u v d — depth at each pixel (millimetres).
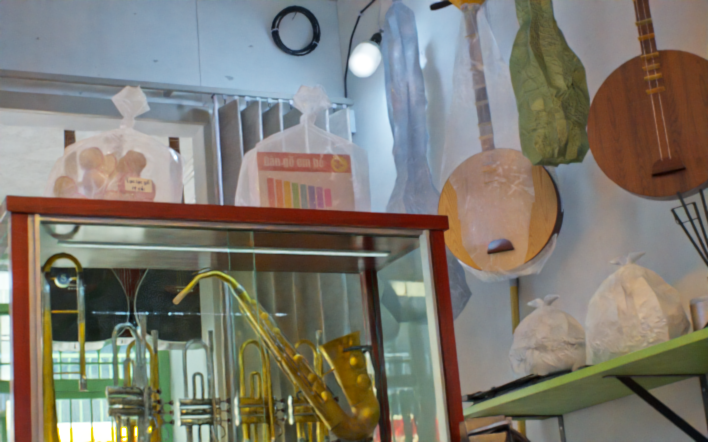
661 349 2800
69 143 4965
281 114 4907
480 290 4188
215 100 4853
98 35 4869
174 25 5012
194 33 5037
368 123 5019
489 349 4122
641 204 3436
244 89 5054
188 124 4914
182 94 4940
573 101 3427
